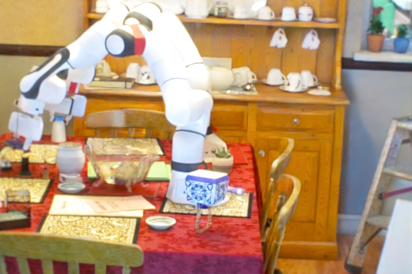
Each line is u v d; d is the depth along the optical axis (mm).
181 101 3860
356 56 5833
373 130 6025
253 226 3750
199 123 3988
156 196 4059
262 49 5898
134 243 3513
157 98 5537
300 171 5612
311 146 5580
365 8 5973
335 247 5688
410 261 3777
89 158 4569
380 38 5912
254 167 4911
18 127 4275
